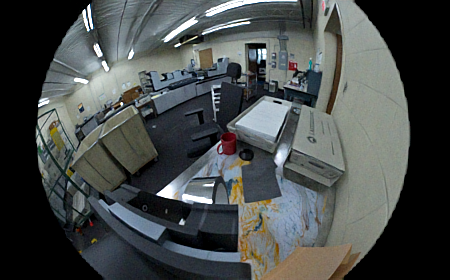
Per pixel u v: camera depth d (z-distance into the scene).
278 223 0.279
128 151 1.097
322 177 0.376
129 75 4.515
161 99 2.983
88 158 0.580
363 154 0.177
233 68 0.918
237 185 0.439
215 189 0.127
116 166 0.988
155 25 2.022
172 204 0.092
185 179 0.478
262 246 0.220
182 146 1.867
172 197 0.400
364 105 0.193
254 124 0.609
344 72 0.387
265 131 0.549
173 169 1.469
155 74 3.266
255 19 2.727
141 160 1.301
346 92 0.397
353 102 0.306
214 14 1.761
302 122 0.551
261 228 0.278
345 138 0.378
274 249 0.199
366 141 0.170
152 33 2.605
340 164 0.277
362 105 0.211
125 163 1.081
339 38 0.473
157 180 1.307
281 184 0.410
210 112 2.859
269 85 3.990
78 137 2.363
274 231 0.257
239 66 0.909
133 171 1.225
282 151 0.564
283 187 0.396
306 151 0.376
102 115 3.840
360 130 0.228
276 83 4.139
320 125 0.512
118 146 0.951
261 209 0.339
